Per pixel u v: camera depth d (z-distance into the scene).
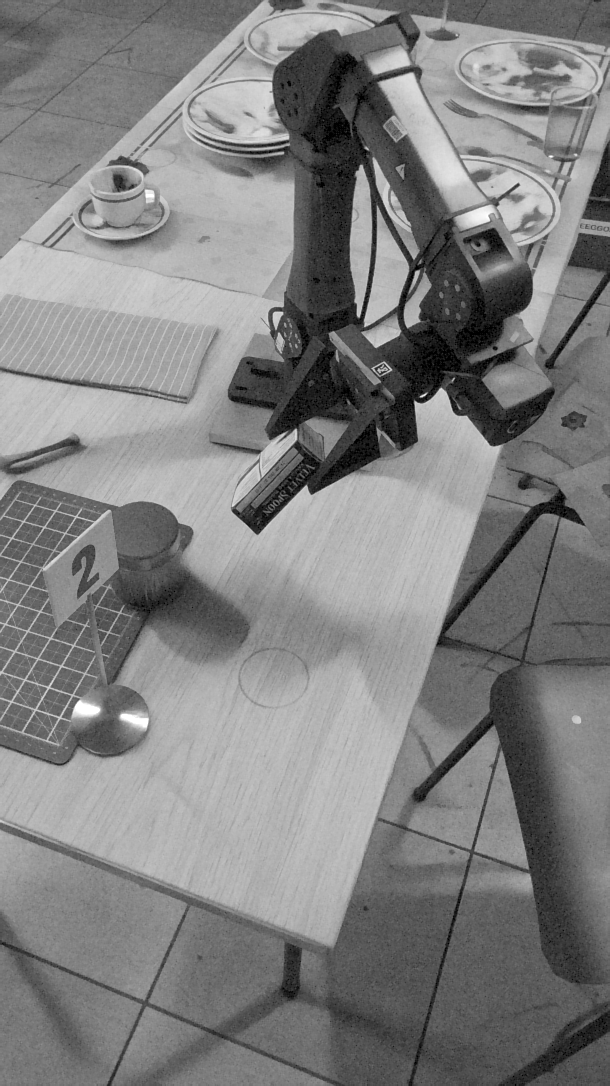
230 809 0.828
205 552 1.015
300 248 0.972
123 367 1.202
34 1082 1.338
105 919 1.486
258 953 1.457
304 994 1.420
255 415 1.130
